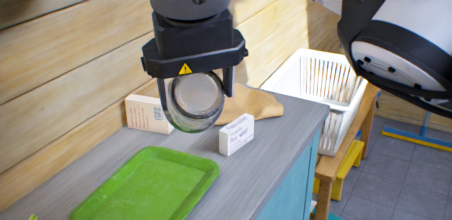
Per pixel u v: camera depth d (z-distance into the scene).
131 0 0.961
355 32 0.328
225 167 0.904
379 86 0.353
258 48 1.628
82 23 0.854
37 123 0.815
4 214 0.784
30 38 0.759
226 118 1.037
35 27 0.762
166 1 0.462
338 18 2.535
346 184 2.201
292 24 1.886
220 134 0.922
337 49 2.687
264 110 1.064
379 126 2.668
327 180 1.537
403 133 2.523
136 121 1.015
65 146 0.891
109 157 0.931
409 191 2.158
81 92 0.895
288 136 1.003
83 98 0.904
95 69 0.914
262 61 1.691
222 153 0.941
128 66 1.005
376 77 0.342
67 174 0.881
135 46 1.010
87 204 0.788
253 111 1.082
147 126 1.012
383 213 2.026
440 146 2.455
